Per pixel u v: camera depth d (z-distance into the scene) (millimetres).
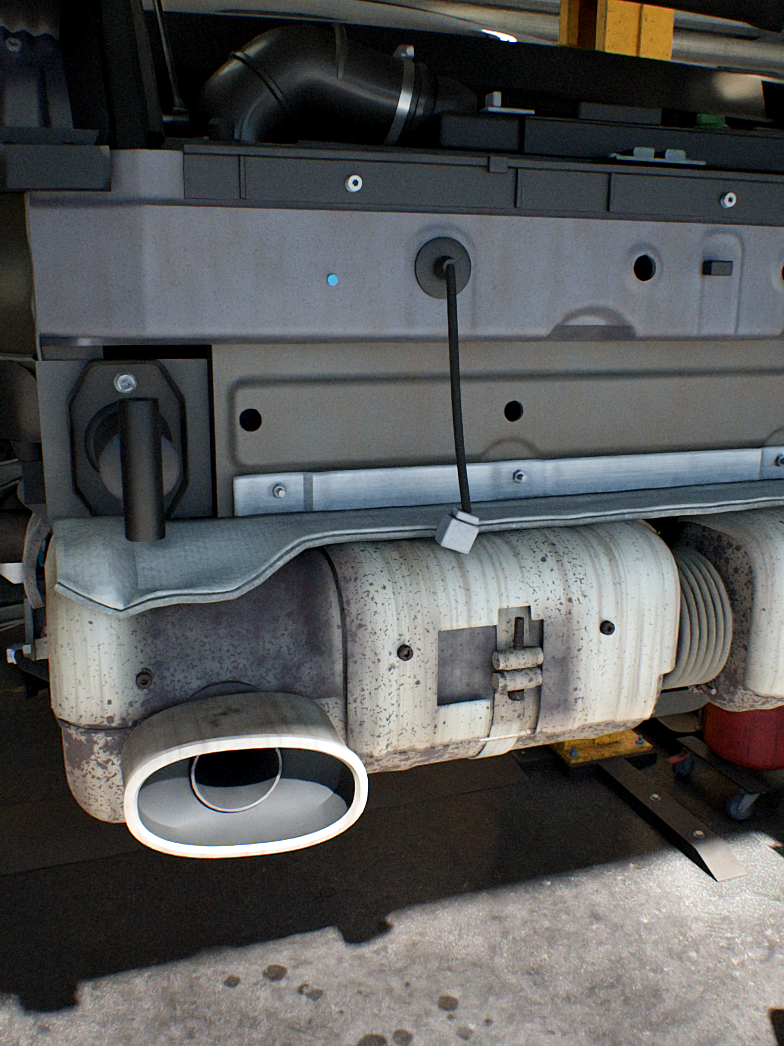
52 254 688
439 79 858
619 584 775
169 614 699
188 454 768
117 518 720
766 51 5873
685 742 3607
